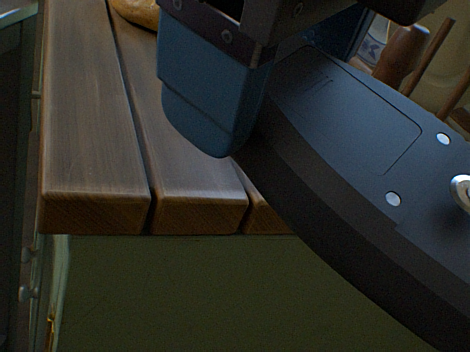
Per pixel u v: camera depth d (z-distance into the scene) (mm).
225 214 274
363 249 142
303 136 147
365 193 139
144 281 294
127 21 440
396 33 327
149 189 272
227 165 296
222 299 338
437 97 462
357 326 451
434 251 134
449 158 158
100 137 276
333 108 158
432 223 140
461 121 479
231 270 316
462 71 465
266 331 396
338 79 168
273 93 156
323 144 147
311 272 352
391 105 166
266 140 155
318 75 167
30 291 655
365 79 171
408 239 134
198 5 125
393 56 327
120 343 335
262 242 305
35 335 690
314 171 145
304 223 155
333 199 143
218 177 283
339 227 145
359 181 141
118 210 245
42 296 549
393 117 162
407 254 135
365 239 141
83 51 358
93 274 274
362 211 139
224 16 120
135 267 281
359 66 474
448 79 462
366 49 517
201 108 150
